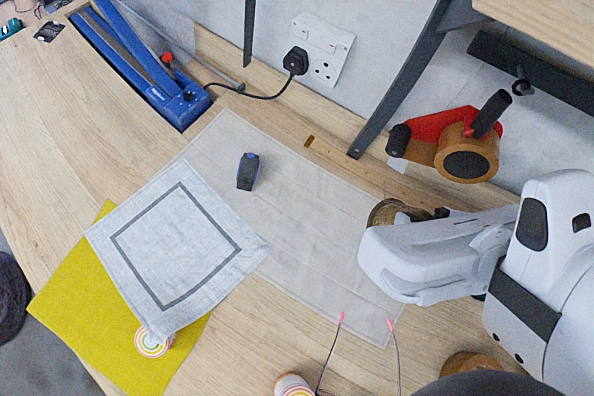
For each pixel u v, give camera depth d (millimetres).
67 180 474
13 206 397
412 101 477
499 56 297
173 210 460
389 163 419
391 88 420
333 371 225
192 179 517
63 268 328
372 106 548
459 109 349
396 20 434
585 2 84
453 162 333
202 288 340
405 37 435
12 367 418
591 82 237
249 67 697
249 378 222
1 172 448
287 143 598
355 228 434
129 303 283
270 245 415
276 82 657
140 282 333
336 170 541
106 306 293
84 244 375
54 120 586
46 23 868
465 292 100
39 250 343
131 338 257
